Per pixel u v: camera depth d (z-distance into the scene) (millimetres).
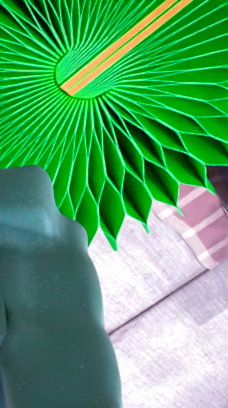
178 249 2930
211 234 2927
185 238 2875
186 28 341
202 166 409
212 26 349
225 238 2985
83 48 320
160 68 348
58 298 189
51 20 320
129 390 3531
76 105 341
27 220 198
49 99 333
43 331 182
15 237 198
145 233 2777
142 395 3617
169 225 2780
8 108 326
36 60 318
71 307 187
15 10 297
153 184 416
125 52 331
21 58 314
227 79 369
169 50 342
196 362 3615
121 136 395
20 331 179
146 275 2960
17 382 173
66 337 180
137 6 317
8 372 176
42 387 171
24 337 179
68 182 371
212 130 395
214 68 371
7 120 332
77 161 376
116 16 317
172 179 411
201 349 3548
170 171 399
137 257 2856
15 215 197
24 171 203
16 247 198
